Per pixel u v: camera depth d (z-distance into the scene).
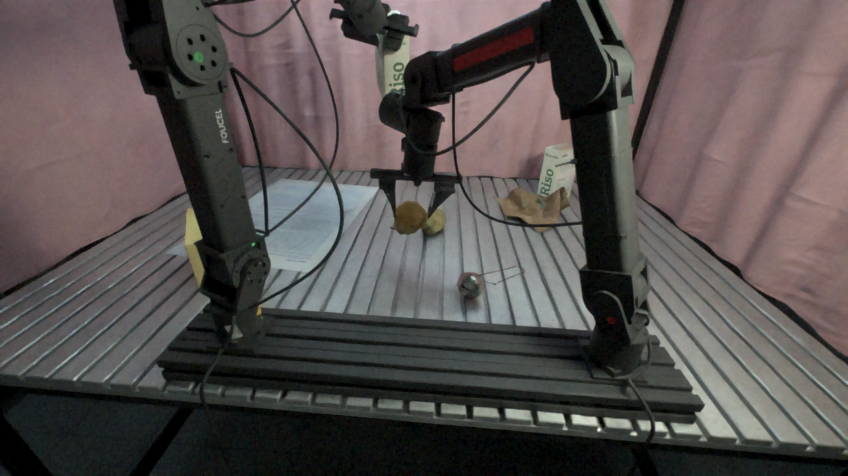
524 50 0.414
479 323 0.554
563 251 0.831
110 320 0.602
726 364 0.542
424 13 1.073
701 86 0.918
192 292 0.672
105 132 0.845
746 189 0.759
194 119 0.369
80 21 0.766
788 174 0.682
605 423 0.455
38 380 0.503
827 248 0.605
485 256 0.805
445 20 1.074
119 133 0.872
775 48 0.713
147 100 0.957
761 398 0.491
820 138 0.613
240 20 1.121
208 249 0.448
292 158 1.324
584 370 0.479
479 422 0.467
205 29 0.341
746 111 0.772
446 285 0.706
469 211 1.019
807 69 0.644
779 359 0.553
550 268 0.767
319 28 1.110
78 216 0.794
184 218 0.946
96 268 0.742
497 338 0.527
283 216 0.967
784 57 0.694
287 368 0.472
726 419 0.471
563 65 0.373
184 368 0.483
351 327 0.541
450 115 1.211
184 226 0.906
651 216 1.014
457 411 0.465
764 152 0.721
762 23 0.738
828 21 0.612
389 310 0.637
